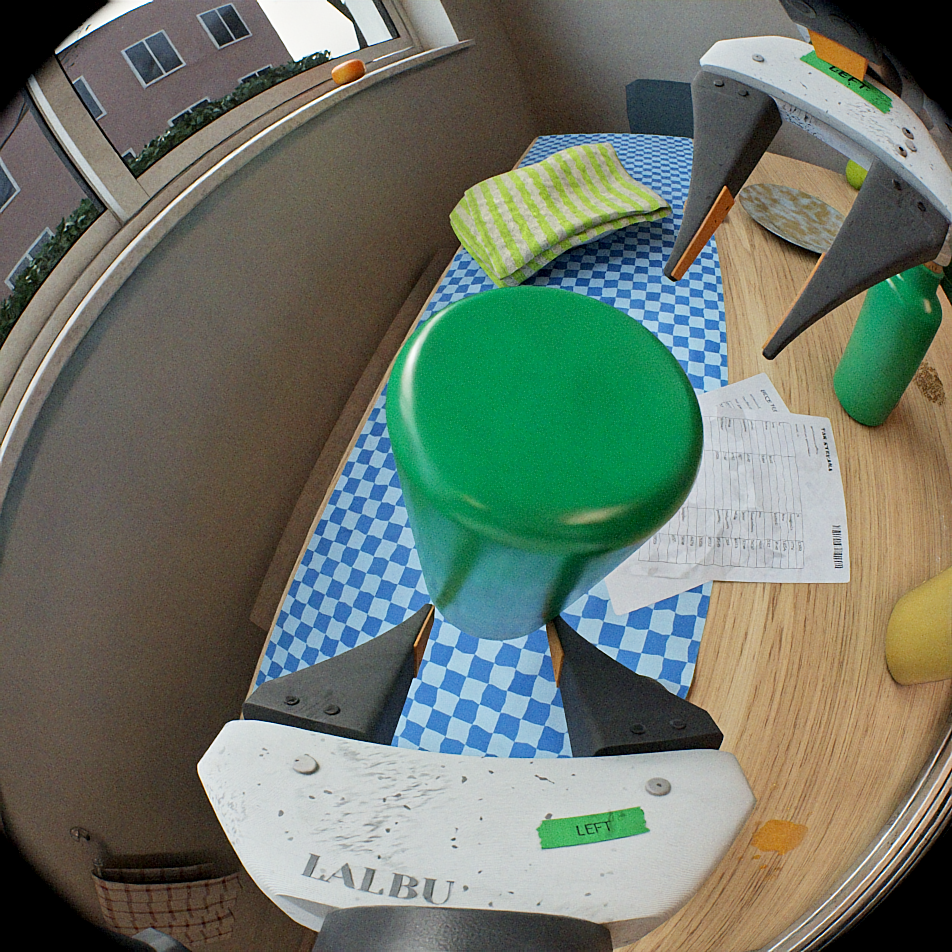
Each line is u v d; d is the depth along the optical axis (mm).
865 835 93
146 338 334
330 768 70
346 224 564
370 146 548
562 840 53
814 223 375
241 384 471
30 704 187
